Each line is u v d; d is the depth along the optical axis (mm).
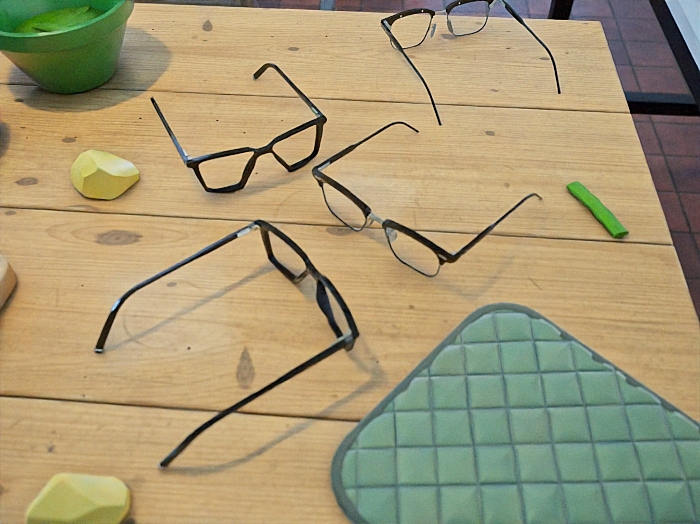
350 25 762
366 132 633
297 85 684
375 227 552
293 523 390
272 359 465
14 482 407
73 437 426
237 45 734
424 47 731
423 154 611
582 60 714
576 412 410
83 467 413
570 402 414
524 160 606
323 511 395
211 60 714
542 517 374
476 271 518
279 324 485
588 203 558
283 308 495
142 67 706
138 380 454
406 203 569
